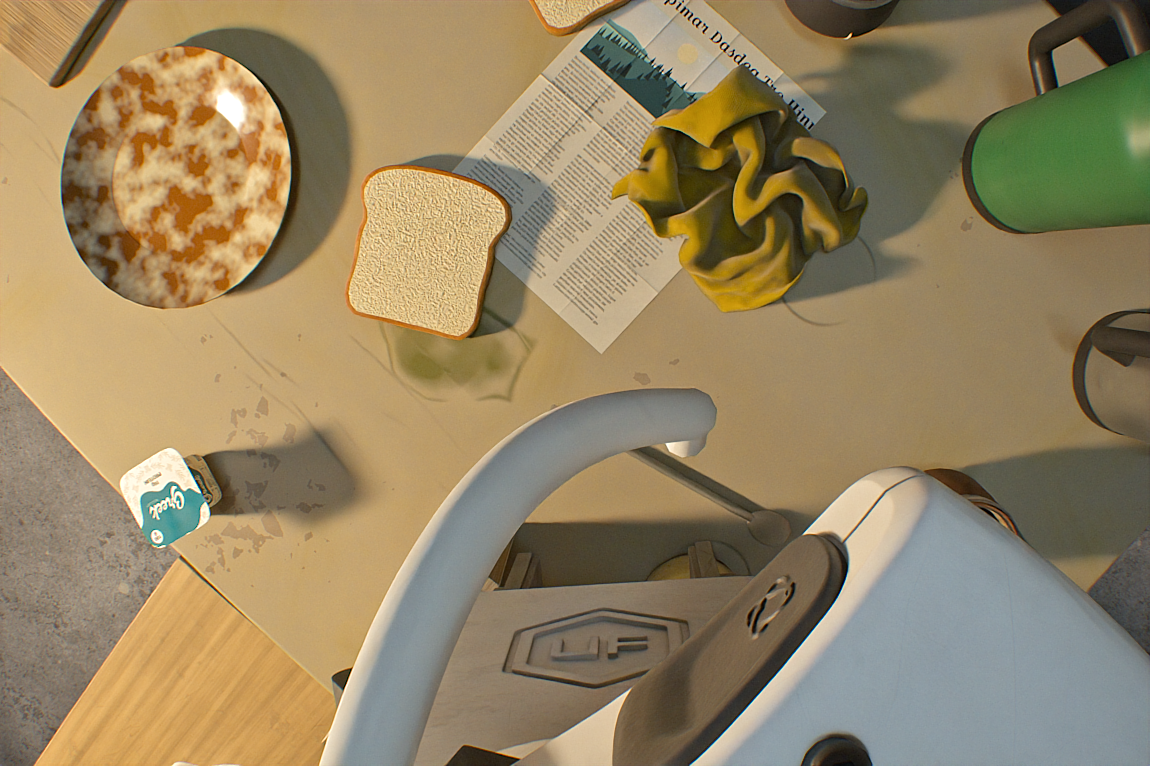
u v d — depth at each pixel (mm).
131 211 672
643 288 658
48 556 1520
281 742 799
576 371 669
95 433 701
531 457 88
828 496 668
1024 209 555
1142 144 390
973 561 80
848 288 648
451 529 79
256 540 702
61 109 670
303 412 687
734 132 603
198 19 654
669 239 653
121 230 672
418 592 74
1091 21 452
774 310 654
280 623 710
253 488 697
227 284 659
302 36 651
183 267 670
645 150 619
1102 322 625
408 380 678
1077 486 654
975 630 79
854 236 639
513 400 675
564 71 642
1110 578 1397
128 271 669
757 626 91
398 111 654
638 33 636
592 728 101
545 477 88
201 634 791
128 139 665
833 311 651
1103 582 1399
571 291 662
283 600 707
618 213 653
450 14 643
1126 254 630
